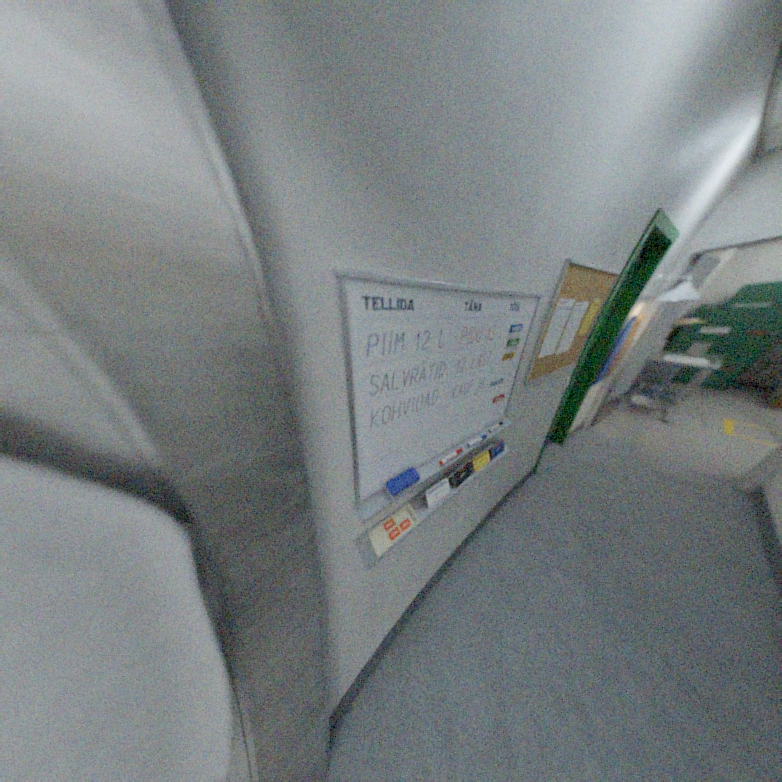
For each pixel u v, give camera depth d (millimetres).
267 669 549
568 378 1647
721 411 3819
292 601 524
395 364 507
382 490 643
